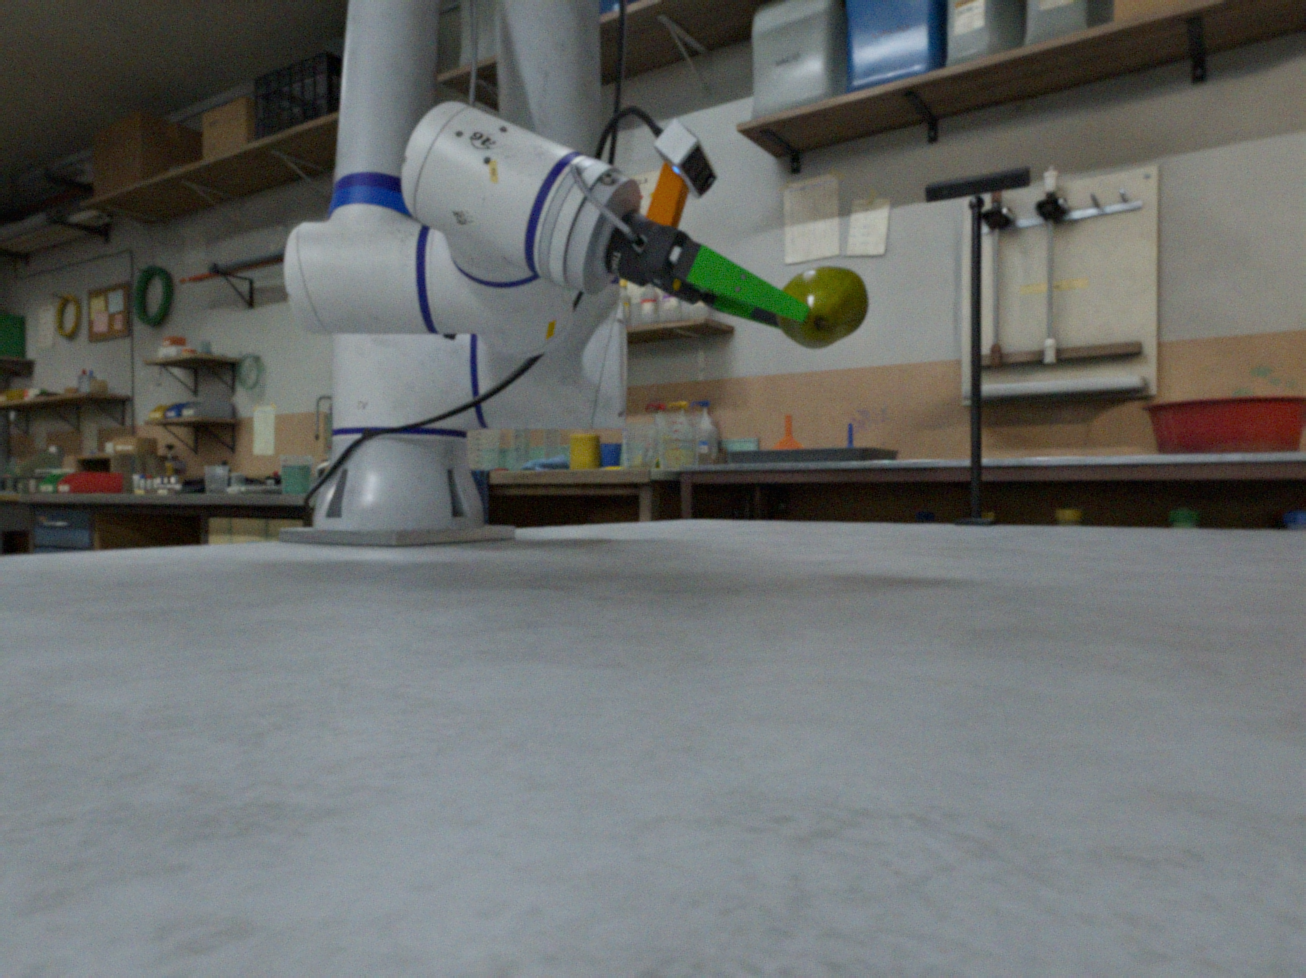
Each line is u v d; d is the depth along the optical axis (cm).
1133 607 46.0
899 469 189.2
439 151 68.5
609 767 19.1
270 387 389.4
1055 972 11.1
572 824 15.9
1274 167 192.1
